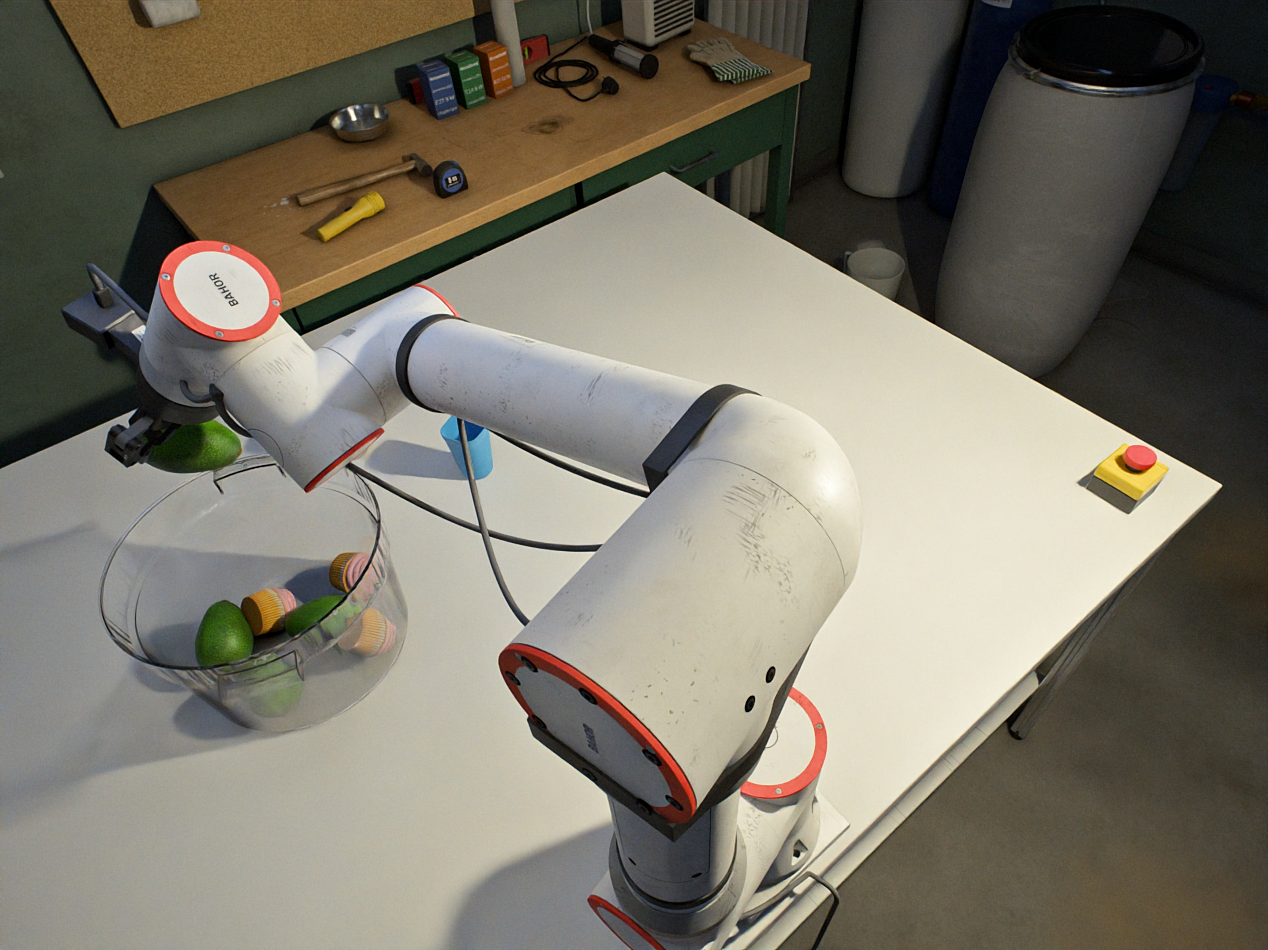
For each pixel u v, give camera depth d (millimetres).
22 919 899
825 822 908
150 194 1980
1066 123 2024
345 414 631
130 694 1071
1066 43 2067
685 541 379
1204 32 2585
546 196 1924
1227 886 1661
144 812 968
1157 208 2949
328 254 1733
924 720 994
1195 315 2820
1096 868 1691
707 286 1597
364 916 881
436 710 1034
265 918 886
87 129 1831
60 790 991
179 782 990
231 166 2006
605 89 2150
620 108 2119
